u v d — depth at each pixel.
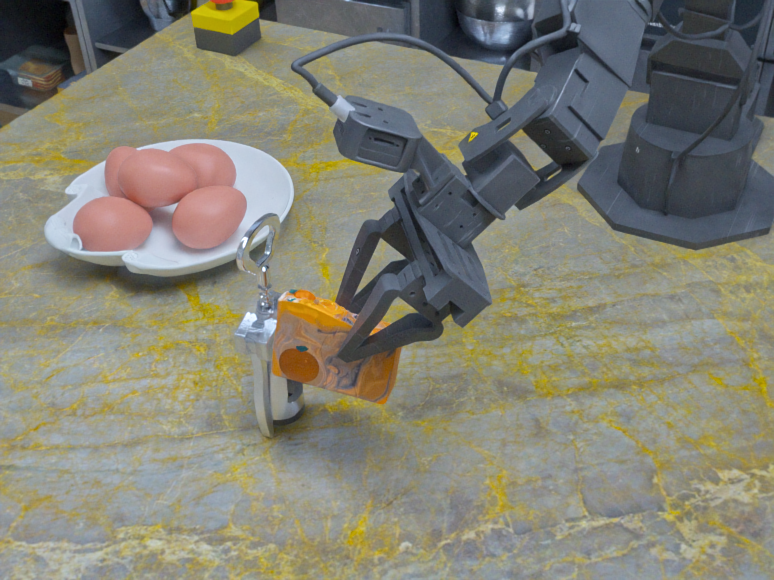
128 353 0.882
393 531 0.719
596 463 0.764
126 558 0.707
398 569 0.692
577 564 0.691
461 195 0.632
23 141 1.196
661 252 0.978
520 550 0.702
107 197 0.959
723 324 0.889
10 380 0.859
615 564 0.690
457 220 0.642
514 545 0.706
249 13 1.370
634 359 0.856
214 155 1.028
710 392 0.822
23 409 0.830
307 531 0.721
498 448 0.779
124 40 2.424
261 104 1.253
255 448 0.787
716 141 0.985
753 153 1.122
